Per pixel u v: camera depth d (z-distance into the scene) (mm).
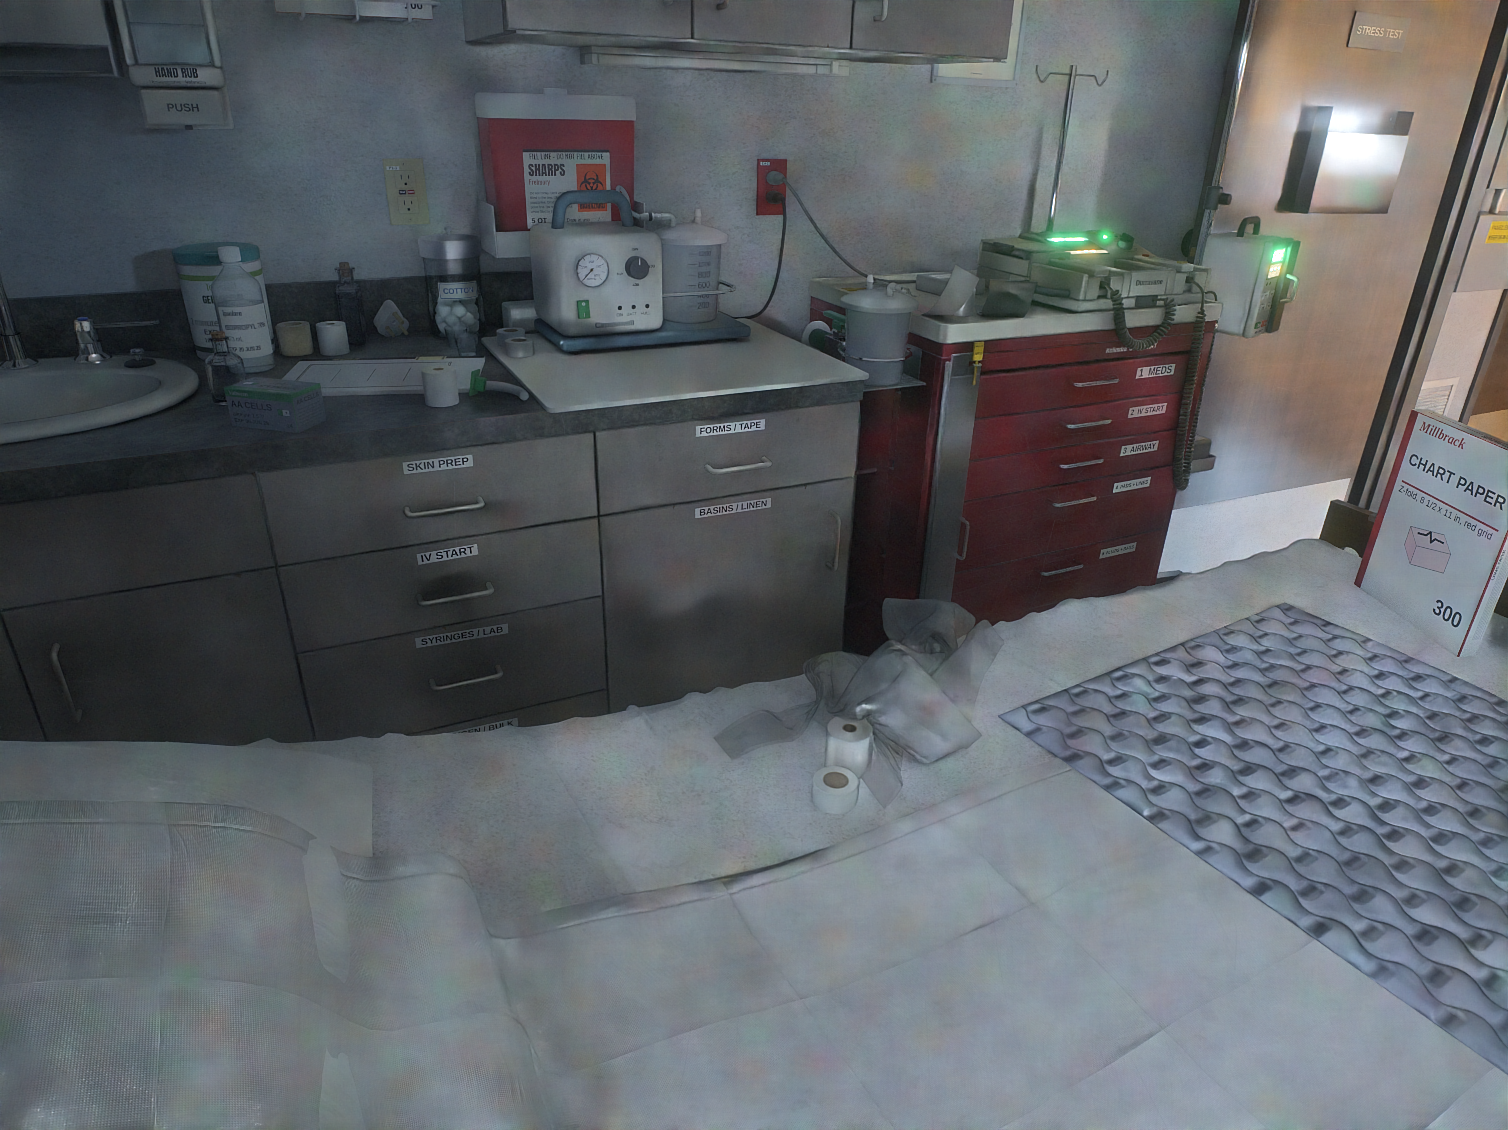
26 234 1501
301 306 1705
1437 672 1205
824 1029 694
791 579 1702
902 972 757
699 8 1509
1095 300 1868
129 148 1516
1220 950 792
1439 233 2826
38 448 1175
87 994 428
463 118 1716
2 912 452
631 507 1499
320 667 1378
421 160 1709
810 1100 632
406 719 1474
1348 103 2441
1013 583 2046
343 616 1362
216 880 527
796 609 1735
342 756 872
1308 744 1059
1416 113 2558
